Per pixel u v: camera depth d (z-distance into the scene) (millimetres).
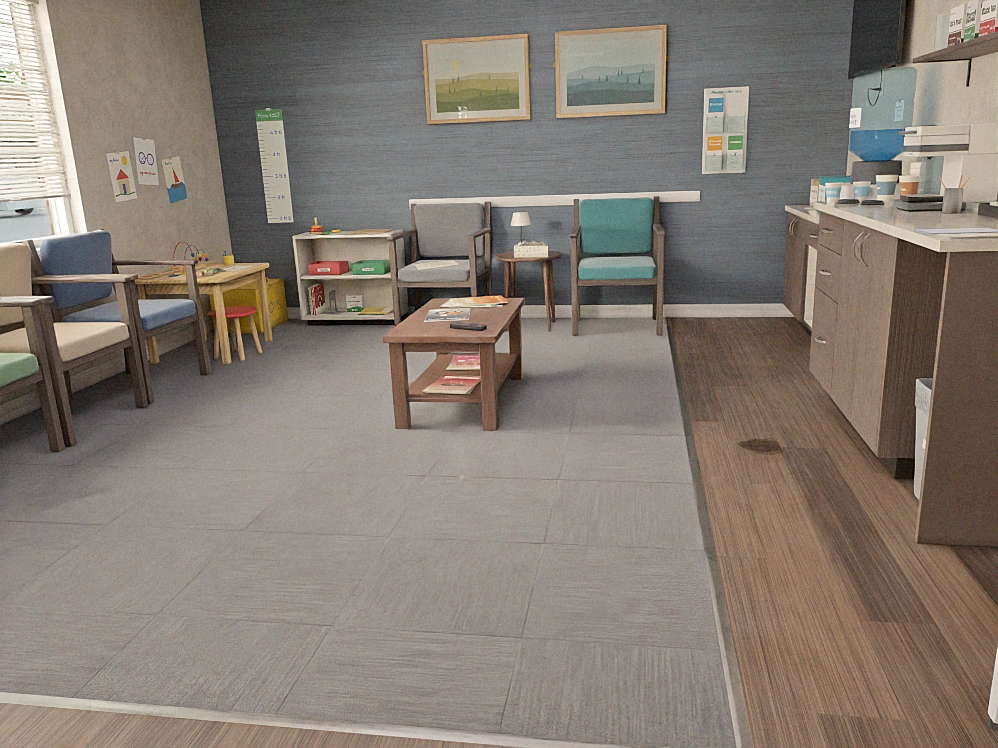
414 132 5581
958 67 3401
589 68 5270
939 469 2307
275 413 3845
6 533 2684
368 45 5471
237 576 2346
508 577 2280
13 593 2301
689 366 4372
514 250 5231
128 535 2634
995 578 2176
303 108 5661
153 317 4069
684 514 2625
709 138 5262
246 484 3012
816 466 2968
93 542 2595
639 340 5002
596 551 2407
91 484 3071
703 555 2359
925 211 2961
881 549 2352
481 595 2193
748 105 5187
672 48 5167
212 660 1954
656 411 3653
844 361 3207
